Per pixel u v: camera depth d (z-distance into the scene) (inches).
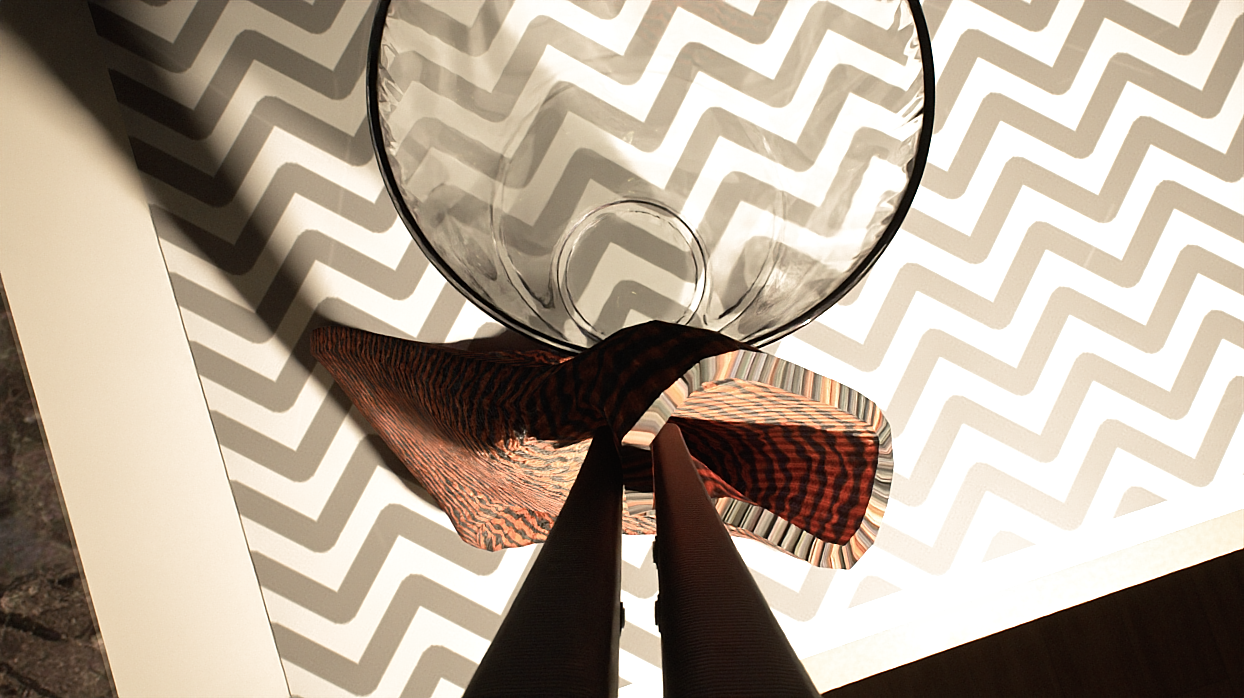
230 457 10.85
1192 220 11.61
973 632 11.11
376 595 10.79
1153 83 11.74
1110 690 44.83
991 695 44.55
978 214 11.50
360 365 7.78
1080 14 11.77
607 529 3.13
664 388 3.34
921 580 11.09
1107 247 11.54
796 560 11.05
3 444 10.67
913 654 11.06
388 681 10.72
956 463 11.23
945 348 11.34
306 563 10.79
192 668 10.66
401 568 10.83
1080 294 11.47
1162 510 11.32
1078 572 11.23
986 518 11.19
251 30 11.28
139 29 11.21
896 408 11.25
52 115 11.11
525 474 5.14
